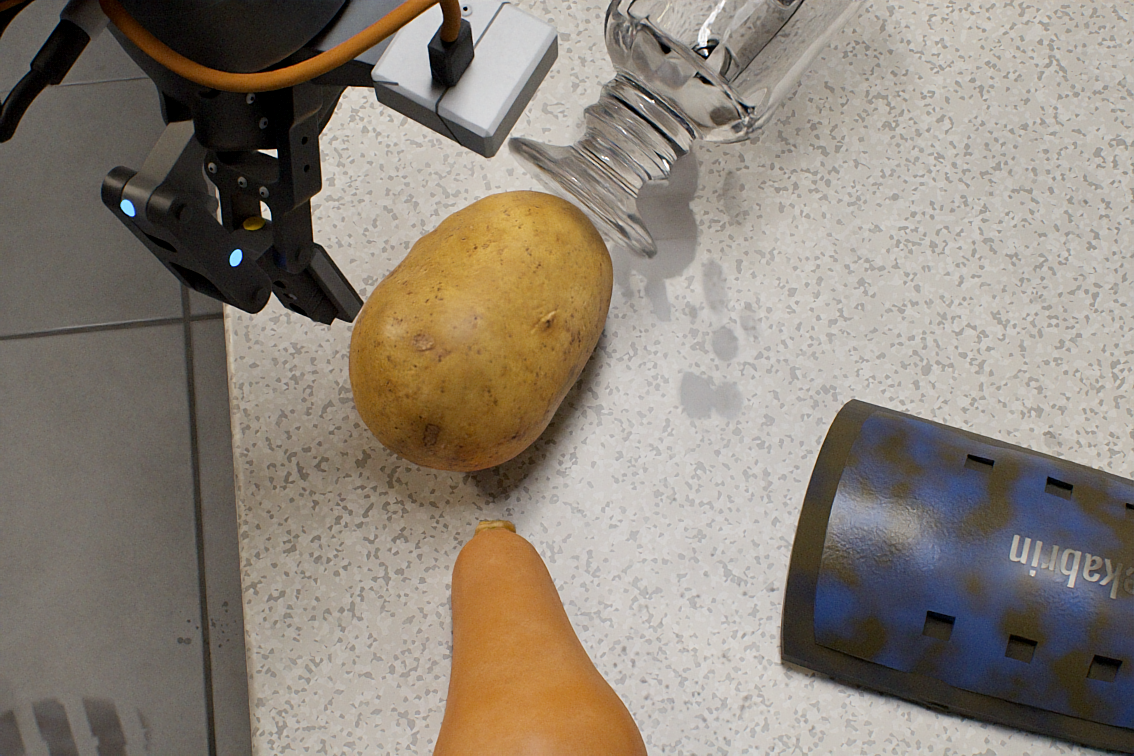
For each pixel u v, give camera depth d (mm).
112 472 1862
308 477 897
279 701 869
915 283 924
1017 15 963
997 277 925
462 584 854
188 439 1871
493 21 683
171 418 1877
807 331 917
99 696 1802
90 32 667
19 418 1876
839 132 946
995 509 858
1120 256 928
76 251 1924
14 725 1795
